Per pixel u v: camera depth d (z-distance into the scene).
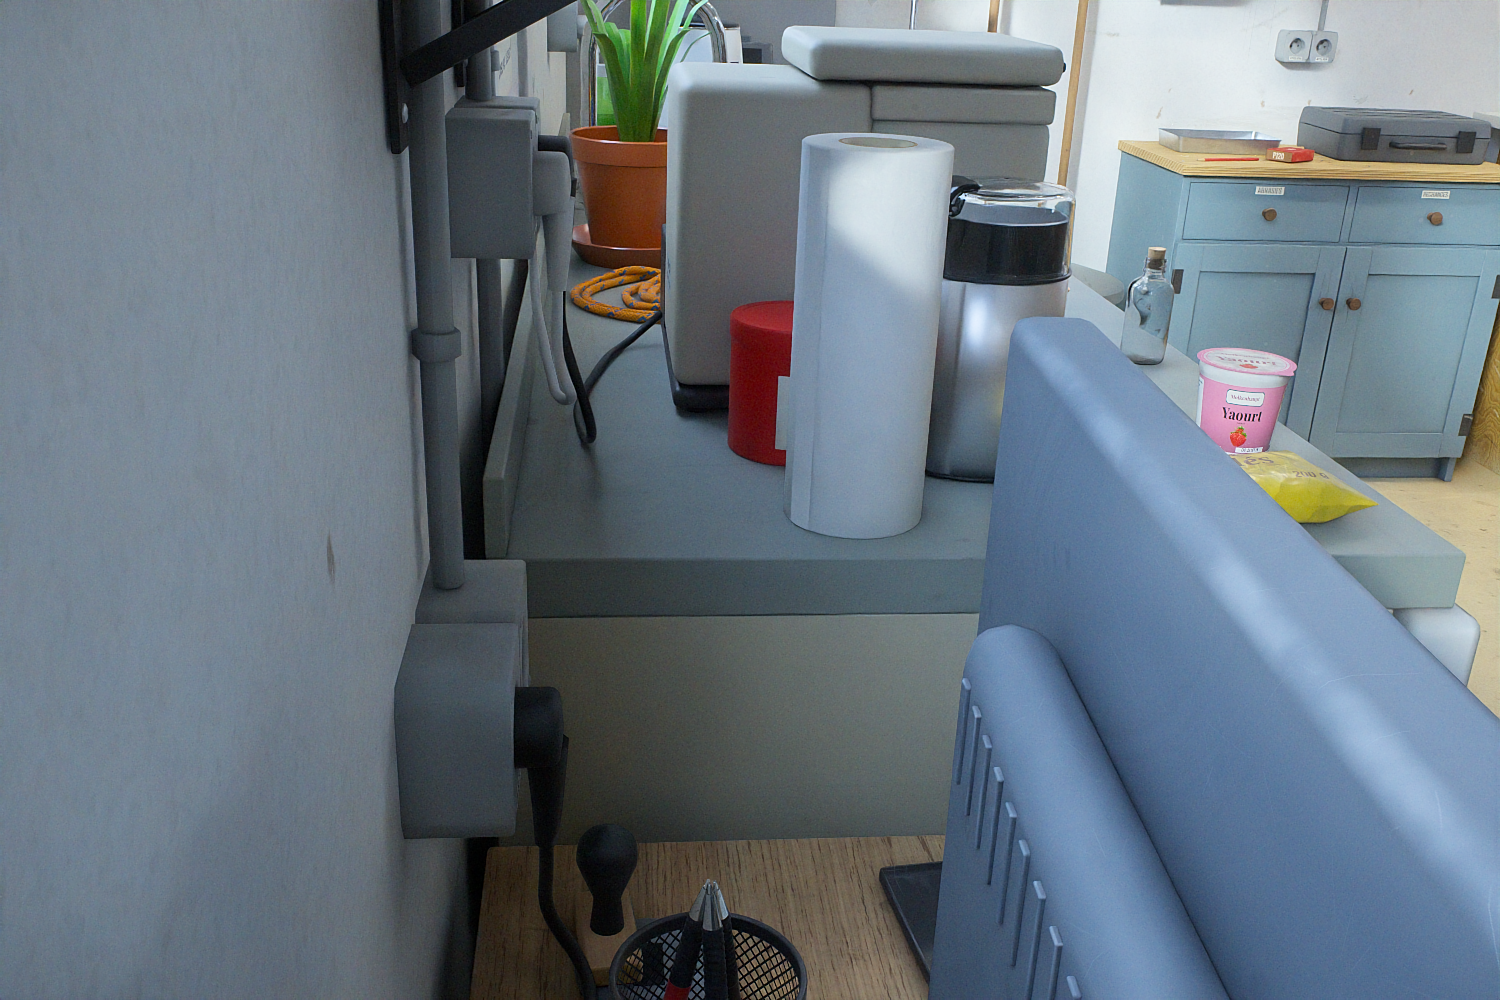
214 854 0.312
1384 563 0.856
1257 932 0.202
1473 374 3.518
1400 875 0.162
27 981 0.210
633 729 0.848
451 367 0.633
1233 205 3.313
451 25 0.809
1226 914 0.214
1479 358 3.502
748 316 0.956
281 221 0.378
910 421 0.827
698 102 0.965
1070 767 0.257
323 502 0.434
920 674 0.853
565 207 0.797
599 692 0.836
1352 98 3.677
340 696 0.462
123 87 0.253
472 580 0.681
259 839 0.352
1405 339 3.471
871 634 0.840
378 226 0.542
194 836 0.296
